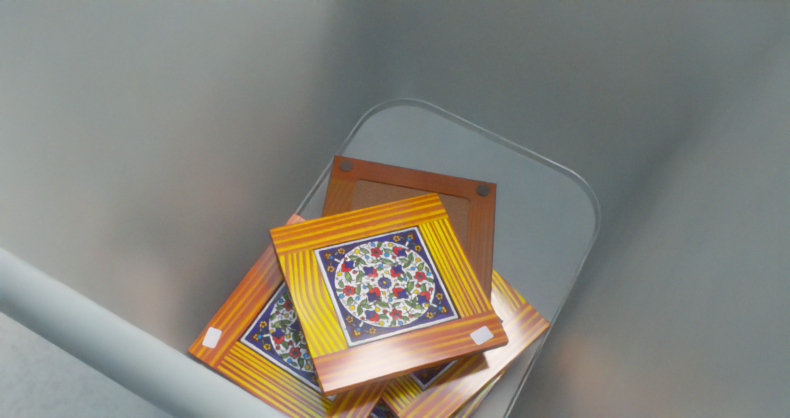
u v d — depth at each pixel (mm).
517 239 514
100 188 295
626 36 418
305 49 407
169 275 384
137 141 304
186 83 317
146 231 343
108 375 89
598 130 484
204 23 308
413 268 426
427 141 546
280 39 375
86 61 255
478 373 429
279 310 433
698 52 387
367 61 497
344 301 410
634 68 431
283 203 483
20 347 480
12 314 91
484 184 479
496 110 520
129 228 328
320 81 446
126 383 88
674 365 219
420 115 555
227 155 382
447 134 548
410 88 542
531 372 462
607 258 424
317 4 395
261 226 468
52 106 250
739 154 277
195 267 408
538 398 394
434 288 420
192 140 343
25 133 239
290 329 428
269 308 433
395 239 436
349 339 397
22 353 479
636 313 295
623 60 432
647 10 398
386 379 392
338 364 388
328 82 458
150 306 367
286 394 412
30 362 476
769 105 274
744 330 185
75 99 259
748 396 162
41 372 474
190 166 353
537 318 445
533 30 448
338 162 475
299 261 421
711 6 368
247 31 343
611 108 464
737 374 175
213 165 373
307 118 454
